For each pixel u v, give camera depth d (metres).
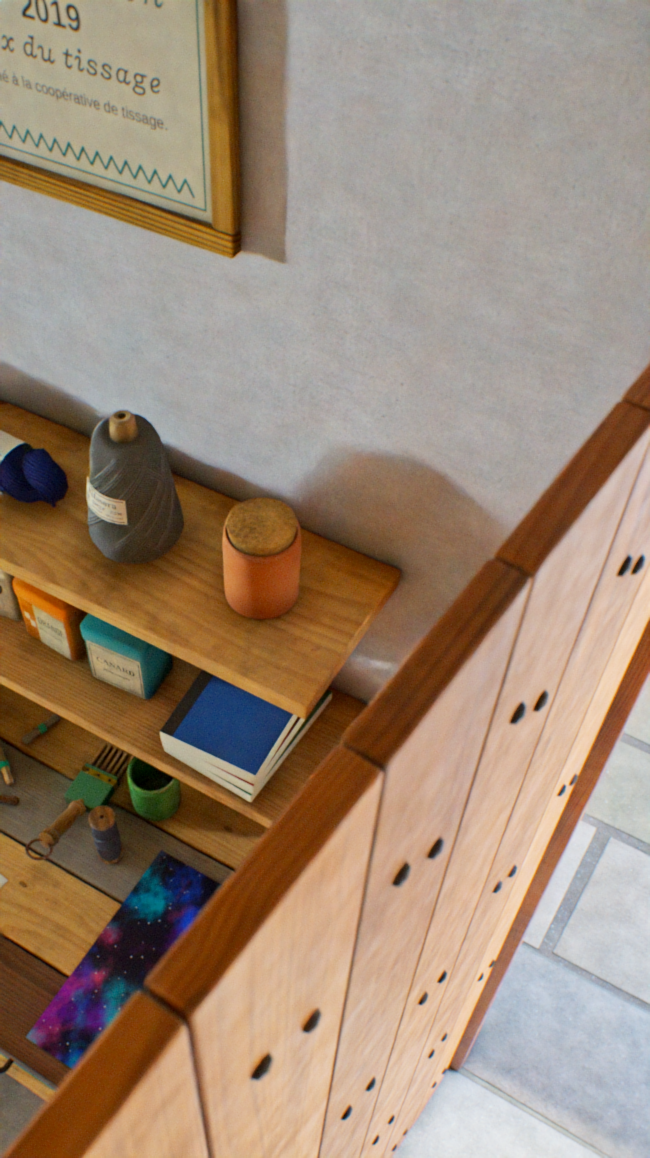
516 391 1.074
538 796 1.107
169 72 1.021
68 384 1.464
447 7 0.855
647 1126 2.370
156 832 1.948
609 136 0.857
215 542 1.390
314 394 1.227
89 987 1.787
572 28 0.817
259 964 0.478
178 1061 0.446
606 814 2.805
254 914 0.454
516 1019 2.514
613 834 2.776
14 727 2.090
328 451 1.279
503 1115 2.396
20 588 1.603
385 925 0.711
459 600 0.546
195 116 1.039
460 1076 2.447
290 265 1.118
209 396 1.326
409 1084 1.645
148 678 1.580
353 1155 1.435
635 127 0.842
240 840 1.931
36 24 1.065
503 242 0.970
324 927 0.554
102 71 1.061
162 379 1.352
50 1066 1.719
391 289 1.071
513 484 1.160
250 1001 0.499
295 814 0.481
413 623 1.418
